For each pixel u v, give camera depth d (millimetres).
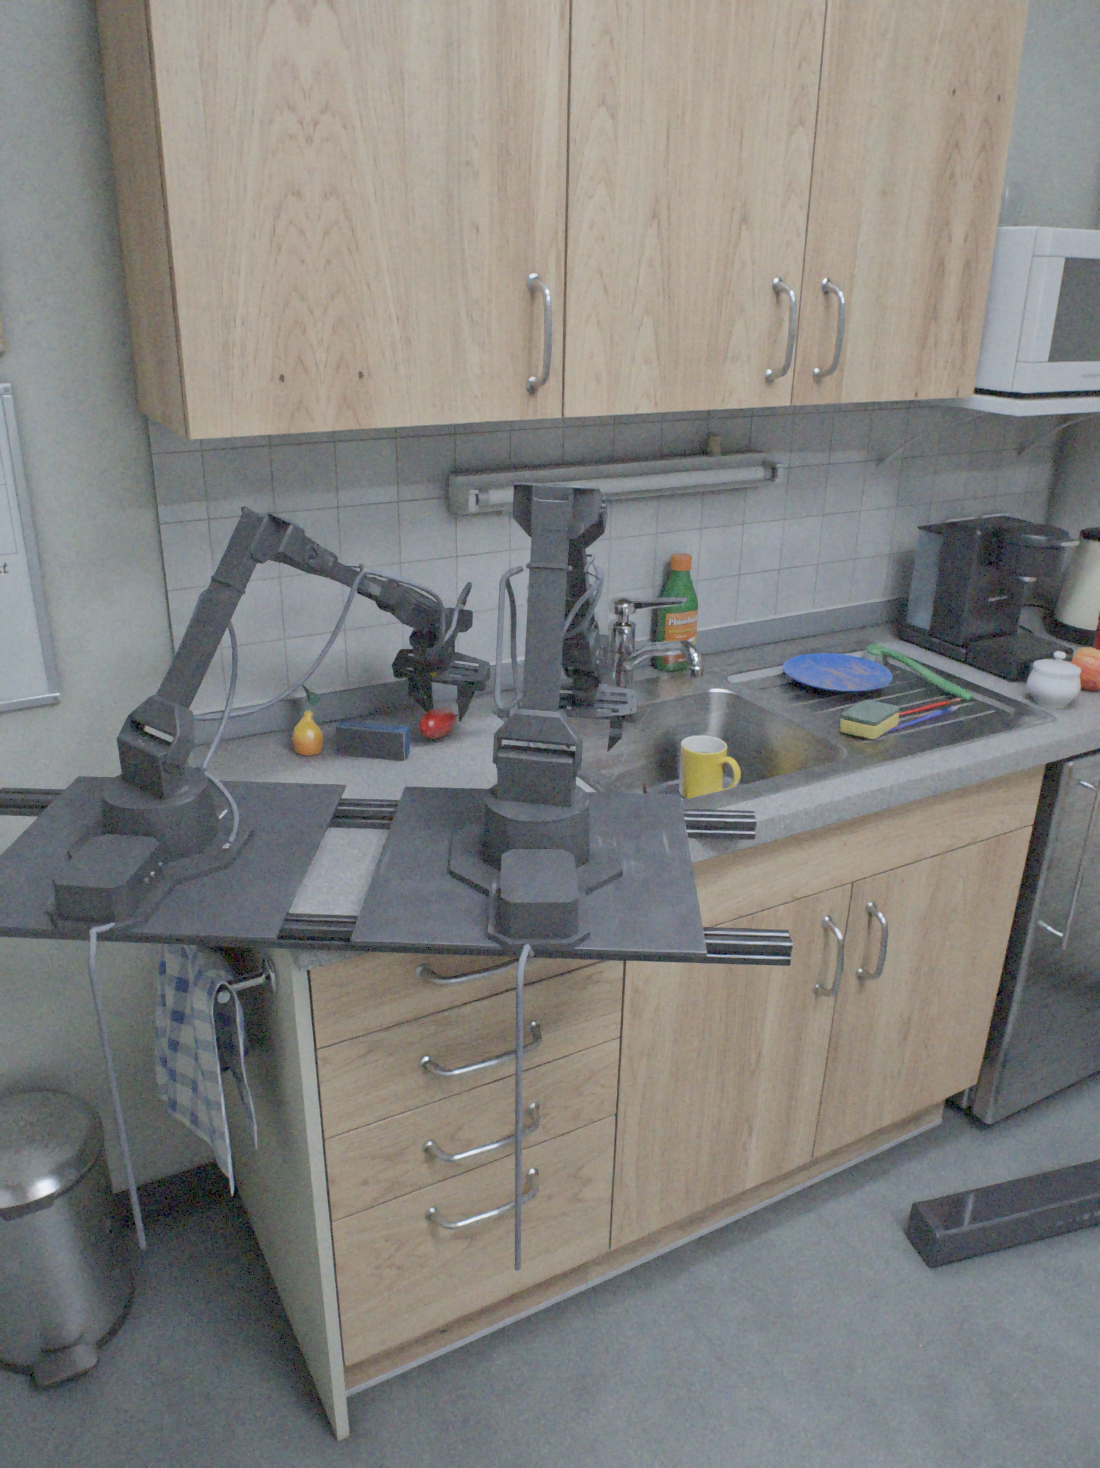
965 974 2003
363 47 1226
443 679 1709
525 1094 1563
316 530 1722
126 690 1676
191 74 1155
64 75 1364
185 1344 1778
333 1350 1559
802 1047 1840
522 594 1941
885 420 2204
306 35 1194
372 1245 1523
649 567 2052
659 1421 1671
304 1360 1757
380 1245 1530
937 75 1606
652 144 1432
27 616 1562
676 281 1520
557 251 1422
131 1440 1625
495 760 1302
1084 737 1852
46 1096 1769
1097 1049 2320
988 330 1864
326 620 1782
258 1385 1715
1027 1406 1694
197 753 1716
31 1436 1625
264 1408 1679
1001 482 2430
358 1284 1537
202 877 1302
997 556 2071
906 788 1669
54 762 1661
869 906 1786
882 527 2302
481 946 1185
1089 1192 1992
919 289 1730
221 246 1230
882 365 1748
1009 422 2377
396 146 1281
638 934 1206
